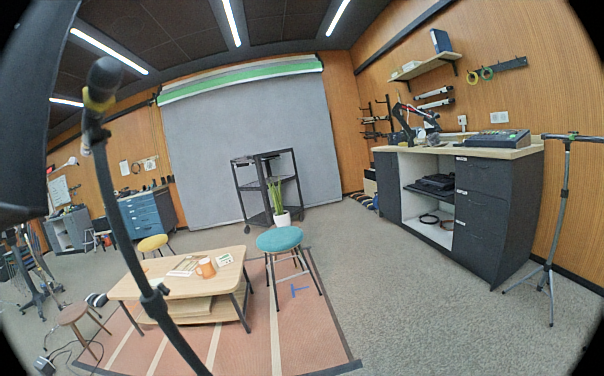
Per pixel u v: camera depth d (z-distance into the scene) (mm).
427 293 1108
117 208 247
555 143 661
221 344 1002
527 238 865
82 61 1331
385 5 1842
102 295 1380
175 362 833
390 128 2796
